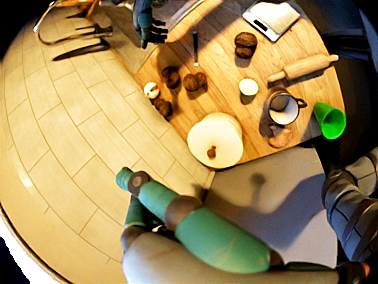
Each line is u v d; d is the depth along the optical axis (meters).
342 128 0.193
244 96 0.364
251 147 0.461
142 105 0.459
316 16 0.379
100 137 0.313
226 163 0.430
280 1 0.135
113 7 0.304
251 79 0.325
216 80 0.366
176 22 0.278
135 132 0.407
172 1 0.330
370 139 0.613
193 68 0.366
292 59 0.240
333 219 0.084
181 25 0.285
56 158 0.200
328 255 0.098
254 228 0.288
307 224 0.193
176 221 0.052
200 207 0.058
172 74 0.363
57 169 0.196
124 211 0.298
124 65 0.432
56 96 0.217
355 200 0.059
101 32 0.294
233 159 0.409
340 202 0.084
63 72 0.234
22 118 0.116
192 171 0.539
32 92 0.141
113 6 0.302
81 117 0.279
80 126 0.272
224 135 0.369
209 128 0.373
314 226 0.176
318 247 0.132
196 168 0.562
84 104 0.292
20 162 0.103
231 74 0.339
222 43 0.290
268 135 0.407
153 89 0.446
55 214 0.154
